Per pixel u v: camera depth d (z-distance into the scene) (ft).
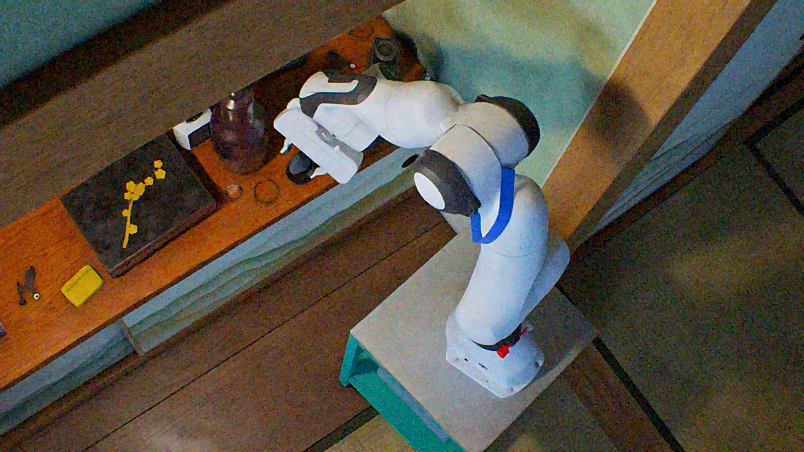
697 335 8.547
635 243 8.809
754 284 8.811
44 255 6.334
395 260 8.456
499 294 5.125
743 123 9.482
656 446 8.124
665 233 8.888
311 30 1.844
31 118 1.468
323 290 8.274
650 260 8.765
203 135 6.668
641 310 8.570
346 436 7.839
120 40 1.521
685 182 9.118
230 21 1.623
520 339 6.160
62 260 6.338
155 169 6.429
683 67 4.567
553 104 5.890
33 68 1.471
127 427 7.624
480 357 6.157
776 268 8.905
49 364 6.639
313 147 6.272
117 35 1.524
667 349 8.461
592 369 8.306
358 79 5.163
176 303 7.109
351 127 5.632
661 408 8.249
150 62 1.568
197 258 6.468
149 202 6.337
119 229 6.241
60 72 1.487
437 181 4.480
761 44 5.810
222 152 6.324
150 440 7.611
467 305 5.254
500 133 4.567
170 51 1.580
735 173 9.235
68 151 1.633
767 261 8.920
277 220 6.729
